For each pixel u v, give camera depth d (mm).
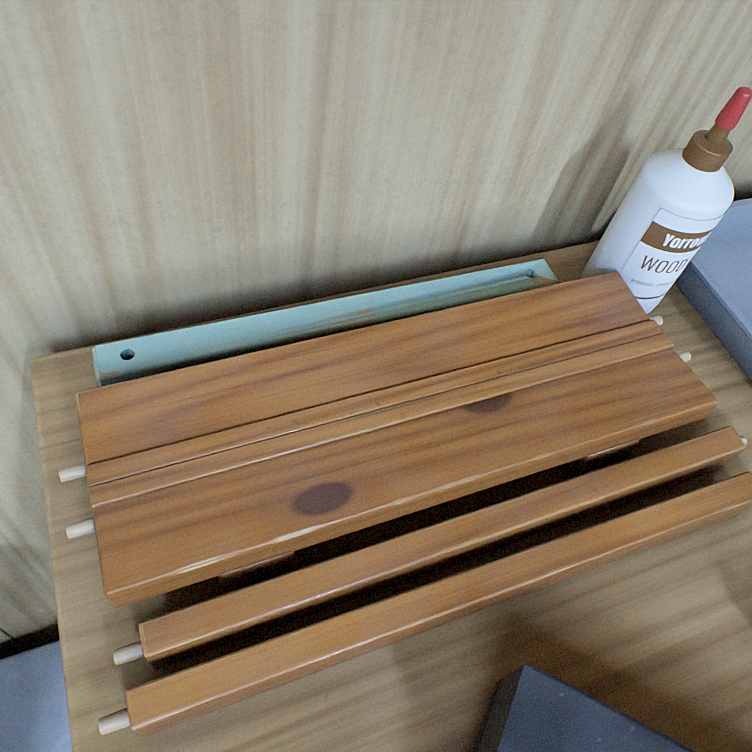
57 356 412
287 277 469
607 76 424
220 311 473
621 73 427
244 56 325
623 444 394
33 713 771
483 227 505
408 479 341
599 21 386
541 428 370
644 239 430
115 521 312
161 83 321
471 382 385
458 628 343
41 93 304
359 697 318
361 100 371
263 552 317
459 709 320
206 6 299
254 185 392
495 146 439
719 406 451
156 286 430
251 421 354
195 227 401
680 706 333
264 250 439
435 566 351
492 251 535
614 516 392
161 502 320
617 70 423
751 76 476
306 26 324
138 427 342
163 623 300
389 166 419
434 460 350
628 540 351
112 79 310
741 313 457
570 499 362
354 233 457
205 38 311
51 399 394
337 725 310
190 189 377
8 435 499
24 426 498
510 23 365
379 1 327
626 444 394
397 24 341
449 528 343
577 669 338
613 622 354
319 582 319
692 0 399
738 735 328
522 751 269
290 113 361
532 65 395
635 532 354
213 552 306
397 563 329
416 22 344
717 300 472
